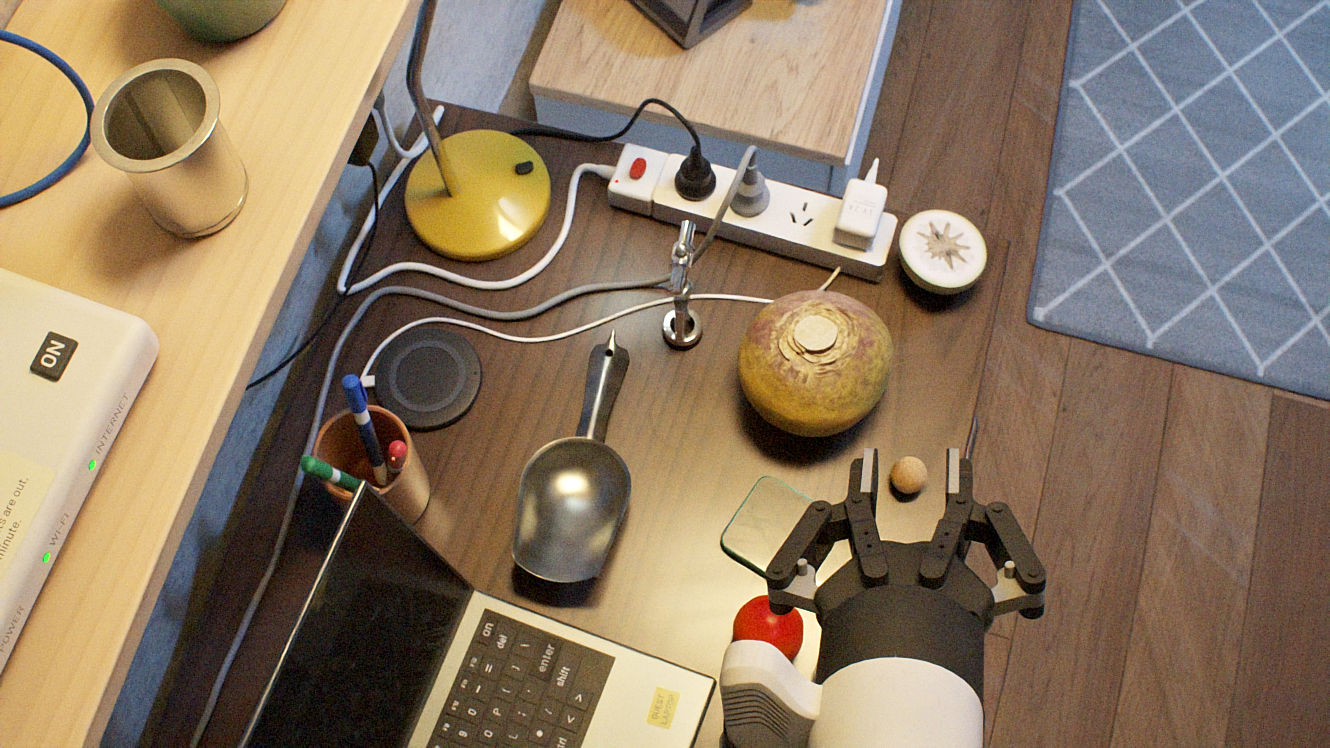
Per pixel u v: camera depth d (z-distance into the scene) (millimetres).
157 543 588
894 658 571
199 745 1080
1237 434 1957
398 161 1307
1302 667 1809
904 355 1210
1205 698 1798
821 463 1171
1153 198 2120
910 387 1198
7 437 576
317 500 1167
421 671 1062
